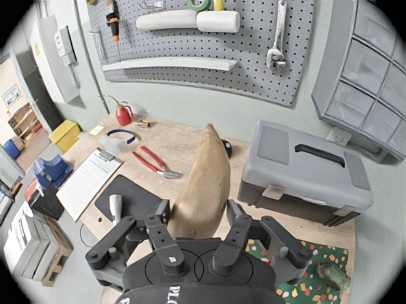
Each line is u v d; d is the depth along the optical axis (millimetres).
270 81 388
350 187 249
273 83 388
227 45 363
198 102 588
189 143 620
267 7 237
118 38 409
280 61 313
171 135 659
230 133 633
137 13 354
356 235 352
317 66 301
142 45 456
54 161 469
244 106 514
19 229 498
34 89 1350
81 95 979
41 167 379
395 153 187
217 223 142
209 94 540
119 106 664
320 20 205
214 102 557
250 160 322
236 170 521
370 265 199
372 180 366
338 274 203
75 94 937
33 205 773
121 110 678
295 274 60
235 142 618
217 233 377
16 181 1292
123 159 568
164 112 713
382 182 301
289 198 324
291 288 245
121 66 450
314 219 354
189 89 560
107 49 518
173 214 146
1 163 942
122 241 83
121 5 333
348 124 247
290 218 388
